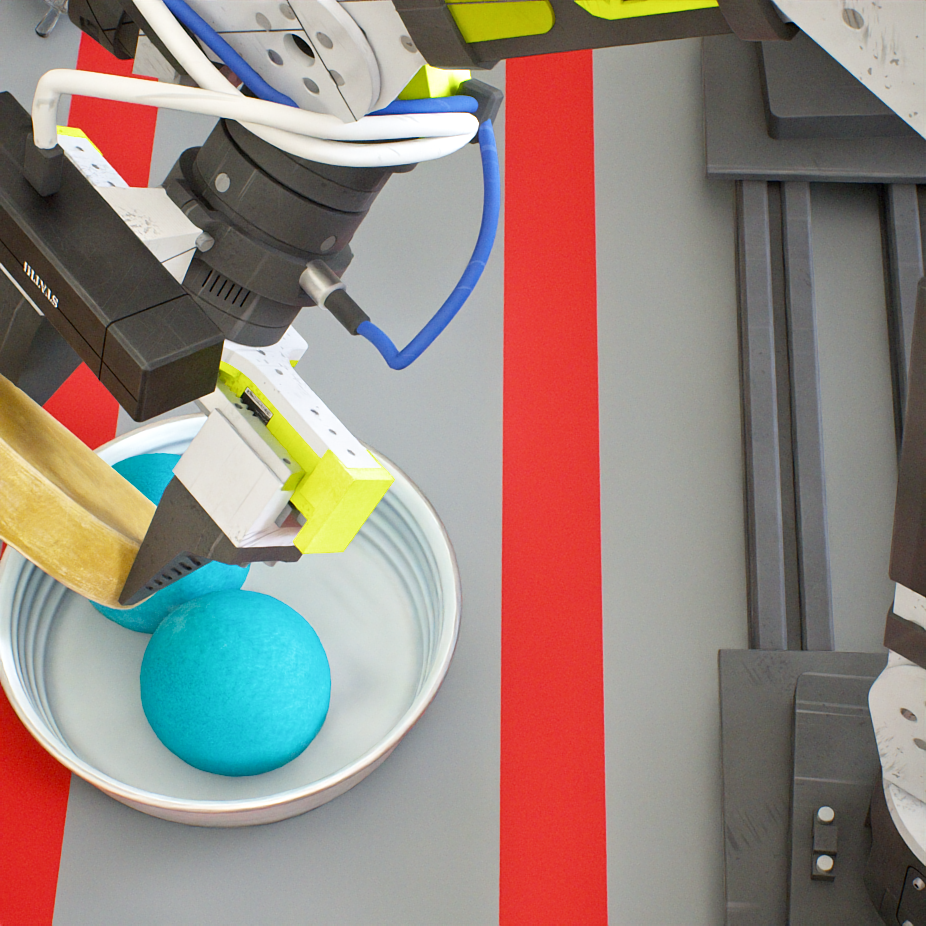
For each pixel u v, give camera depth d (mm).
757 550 1031
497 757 1014
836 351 1123
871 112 1132
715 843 993
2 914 978
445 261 1153
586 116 1199
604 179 1179
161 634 978
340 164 803
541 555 1066
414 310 1137
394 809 1002
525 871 987
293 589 1053
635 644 1042
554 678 1034
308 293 855
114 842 995
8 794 1007
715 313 1135
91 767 966
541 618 1049
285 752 973
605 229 1162
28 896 982
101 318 790
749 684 990
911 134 1142
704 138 1147
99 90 785
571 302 1139
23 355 920
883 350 1124
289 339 897
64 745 1005
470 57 729
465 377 1117
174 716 965
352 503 849
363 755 967
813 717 965
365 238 1160
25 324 915
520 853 991
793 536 1041
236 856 991
